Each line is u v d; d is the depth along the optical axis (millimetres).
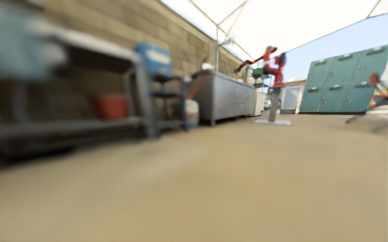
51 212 308
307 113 3139
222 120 2334
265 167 500
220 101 1500
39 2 670
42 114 924
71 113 1040
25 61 433
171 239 235
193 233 245
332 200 318
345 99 2610
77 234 251
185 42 1798
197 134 1165
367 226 248
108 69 950
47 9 855
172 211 299
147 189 388
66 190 392
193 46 1929
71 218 289
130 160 611
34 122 903
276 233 240
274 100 1729
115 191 380
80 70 1034
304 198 328
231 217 278
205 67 1488
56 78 944
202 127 1546
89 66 874
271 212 288
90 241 236
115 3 1123
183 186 394
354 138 871
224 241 229
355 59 2395
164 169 509
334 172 447
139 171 499
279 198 331
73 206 325
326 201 315
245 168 497
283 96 8606
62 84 973
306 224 257
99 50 648
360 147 691
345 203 307
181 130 1404
